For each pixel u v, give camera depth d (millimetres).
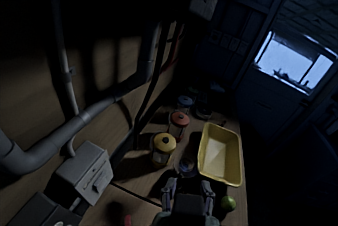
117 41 201
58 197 173
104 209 312
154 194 391
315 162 1073
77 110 161
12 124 88
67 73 125
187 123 525
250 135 1406
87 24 133
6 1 55
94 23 142
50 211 118
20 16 68
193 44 1001
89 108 179
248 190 1383
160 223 83
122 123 346
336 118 1172
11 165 77
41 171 133
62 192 181
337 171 861
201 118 774
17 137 95
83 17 124
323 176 933
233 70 1300
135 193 376
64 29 109
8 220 90
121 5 170
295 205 1328
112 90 223
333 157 911
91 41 151
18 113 92
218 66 1320
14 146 81
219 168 537
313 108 1215
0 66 67
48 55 105
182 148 572
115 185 386
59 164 163
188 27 608
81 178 161
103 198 333
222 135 666
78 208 337
